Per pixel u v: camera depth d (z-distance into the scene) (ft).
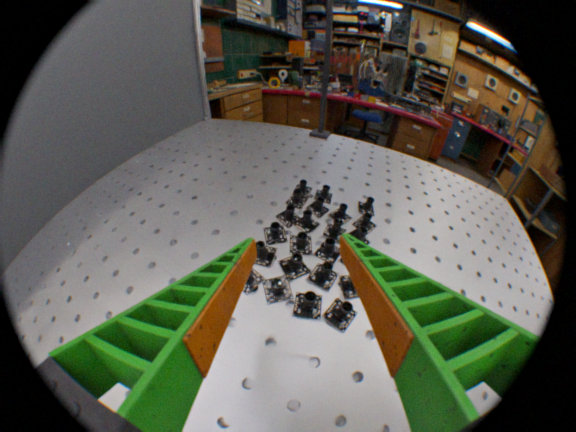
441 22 4.134
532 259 0.652
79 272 0.687
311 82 6.886
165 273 0.753
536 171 2.133
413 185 1.281
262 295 0.704
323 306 0.667
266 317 0.639
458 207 1.118
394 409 0.355
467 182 1.405
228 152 1.619
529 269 0.604
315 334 0.590
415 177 1.375
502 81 4.399
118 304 0.611
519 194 3.081
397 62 6.849
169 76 1.702
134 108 1.511
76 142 1.068
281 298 0.685
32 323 0.380
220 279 0.219
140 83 1.429
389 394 0.399
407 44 6.079
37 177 0.785
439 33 4.655
